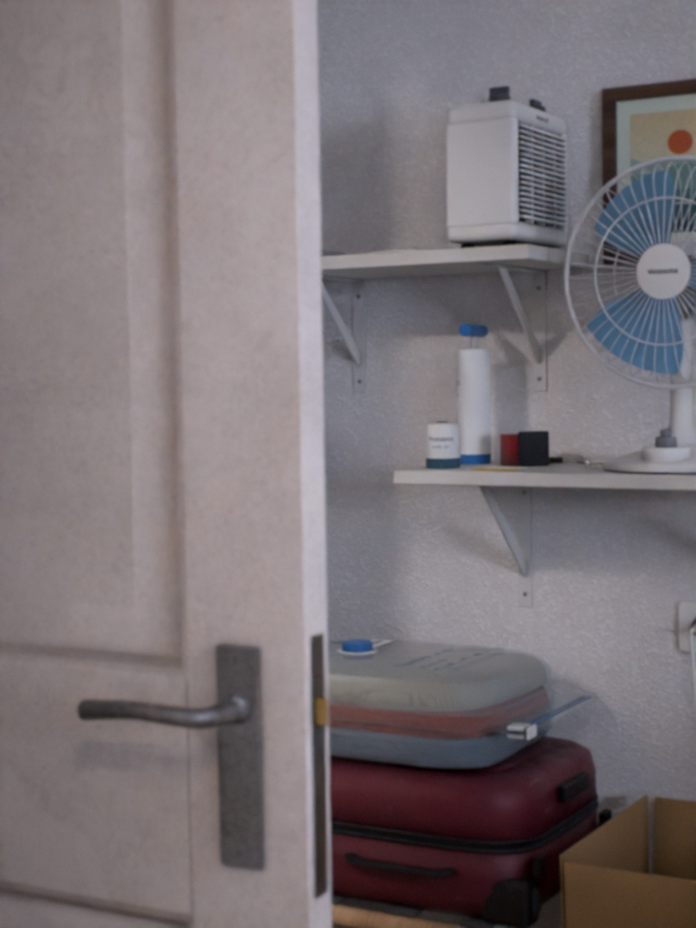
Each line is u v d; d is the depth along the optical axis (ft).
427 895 7.738
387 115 9.047
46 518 4.504
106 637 4.446
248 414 4.133
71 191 4.395
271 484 4.110
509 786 7.618
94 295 4.376
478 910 7.635
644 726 8.492
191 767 4.286
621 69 8.355
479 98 8.144
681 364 7.684
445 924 7.669
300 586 4.084
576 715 8.680
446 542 9.012
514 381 8.752
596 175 8.454
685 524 8.319
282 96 4.030
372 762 8.024
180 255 4.211
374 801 7.840
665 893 7.079
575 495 8.612
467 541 8.946
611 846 7.916
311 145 4.079
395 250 8.232
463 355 8.521
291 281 4.047
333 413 9.329
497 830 7.568
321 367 4.138
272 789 4.161
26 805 4.583
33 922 4.628
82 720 4.464
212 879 4.272
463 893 7.641
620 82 8.361
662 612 8.407
